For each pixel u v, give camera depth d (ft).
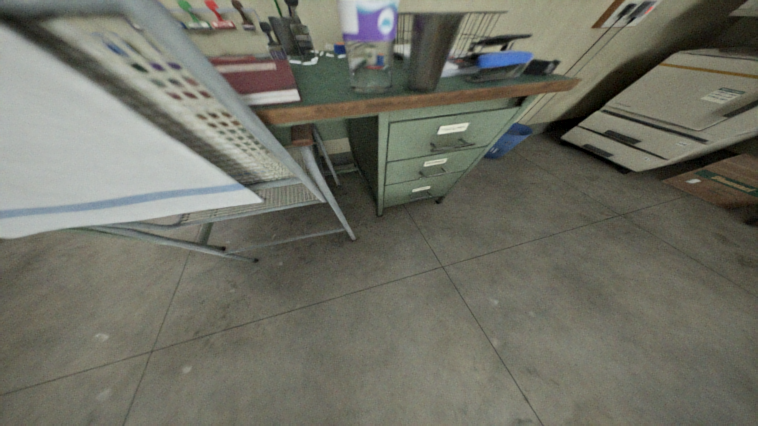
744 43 3.207
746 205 3.188
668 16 2.750
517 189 3.519
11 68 0.327
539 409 1.576
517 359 1.803
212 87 0.474
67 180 0.579
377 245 2.697
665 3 2.549
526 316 2.056
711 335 1.923
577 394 1.636
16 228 0.748
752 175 2.819
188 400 1.629
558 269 2.426
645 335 1.928
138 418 1.558
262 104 0.823
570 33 2.600
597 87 3.891
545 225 2.925
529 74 1.183
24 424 1.540
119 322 2.046
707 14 2.895
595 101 4.365
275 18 1.517
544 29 2.452
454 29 0.706
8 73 0.332
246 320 2.050
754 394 1.627
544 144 4.694
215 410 1.586
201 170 0.660
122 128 0.464
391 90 0.974
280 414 1.567
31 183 0.556
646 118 3.246
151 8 0.326
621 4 2.305
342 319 2.050
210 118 0.613
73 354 1.856
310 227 2.933
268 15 1.680
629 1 2.291
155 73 0.456
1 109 0.382
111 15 0.350
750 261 2.482
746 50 2.739
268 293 2.246
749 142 3.448
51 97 0.378
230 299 2.202
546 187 3.553
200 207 0.896
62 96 0.381
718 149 3.499
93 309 2.139
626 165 3.622
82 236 2.847
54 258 2.592
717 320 2.016
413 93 0.935
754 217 3.004
